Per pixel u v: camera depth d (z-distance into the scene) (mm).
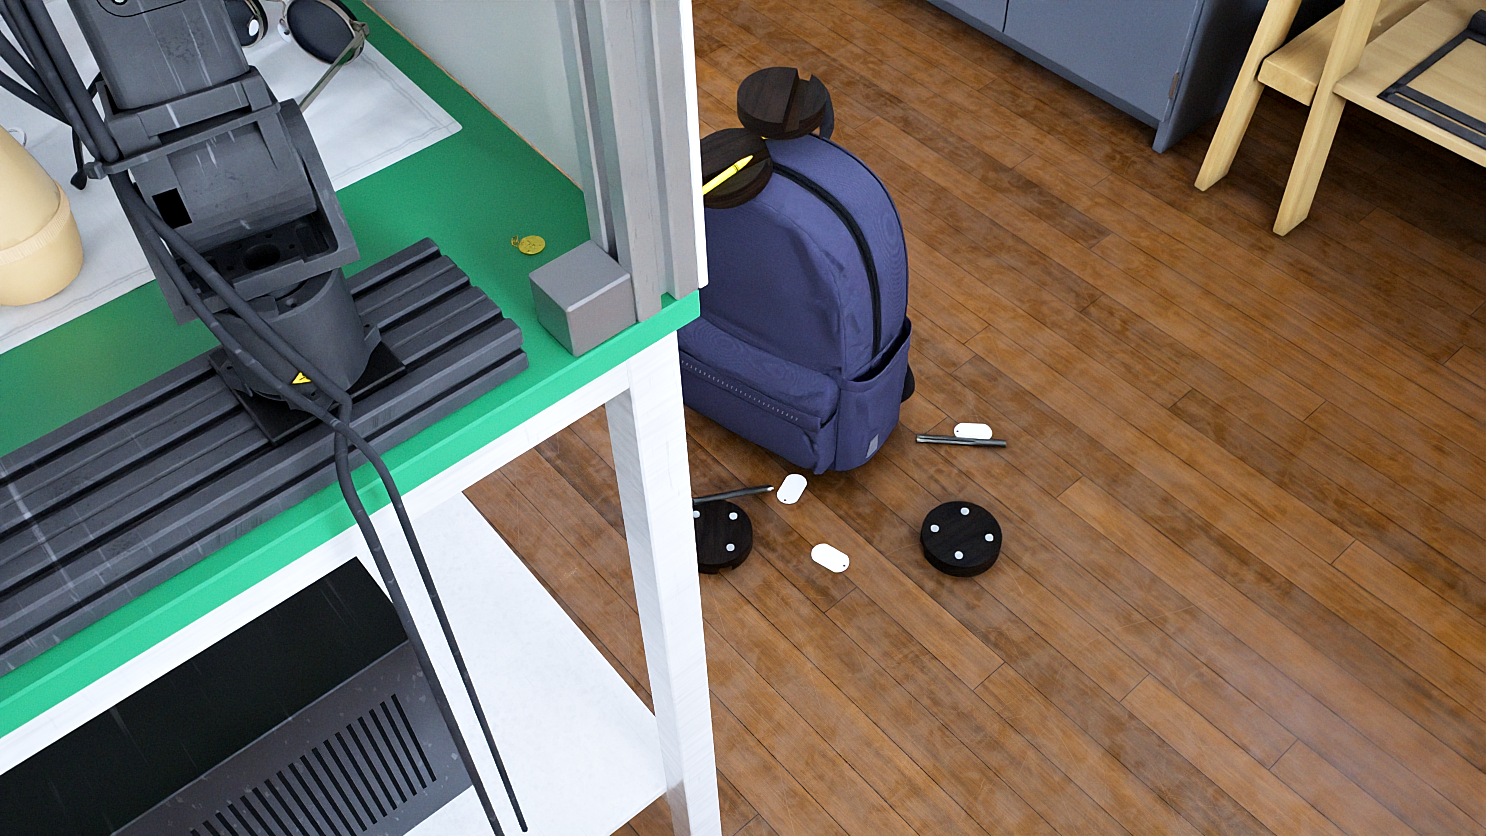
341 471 568
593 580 1616
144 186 510
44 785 931
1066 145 2125
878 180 1480
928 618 1567
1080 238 1983
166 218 559
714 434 1759
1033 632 1551
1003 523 1652
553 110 722
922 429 1754
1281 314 1869
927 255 1970
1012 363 1825
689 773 1124
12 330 685
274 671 984
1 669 550
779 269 1468
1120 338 1849
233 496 577
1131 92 2058
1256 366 1808
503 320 638
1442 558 1600
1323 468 1693
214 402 610
